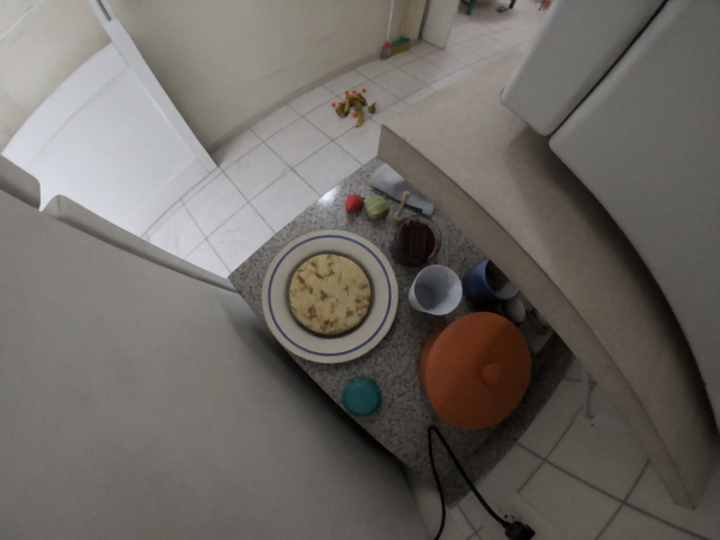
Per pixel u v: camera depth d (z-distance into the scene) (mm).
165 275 316
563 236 97
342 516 192
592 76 55
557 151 87
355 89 1803
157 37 710
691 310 62
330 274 445
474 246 504
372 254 468
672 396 76
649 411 74
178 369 200
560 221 99
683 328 70
